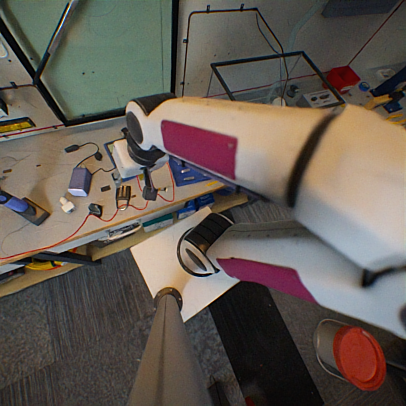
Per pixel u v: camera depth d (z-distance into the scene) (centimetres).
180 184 71.0
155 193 36.5
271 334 137.0
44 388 108.9
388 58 122.5
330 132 10.6
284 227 22.4
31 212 57.7
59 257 83.5
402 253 9.7
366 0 73.8
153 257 60.1
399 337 150.3
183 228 64.9
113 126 78.0
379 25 92.9
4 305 119.5
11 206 51.8
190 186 73.7
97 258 121.0
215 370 124.3
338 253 15.3
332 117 12.3
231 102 18.0
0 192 46.7
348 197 10.4
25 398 106.3
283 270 19.9
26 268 113.2
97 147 73.5
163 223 125.5
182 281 58.9
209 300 58.1
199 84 81.0
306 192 11.6
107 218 64.5
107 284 132.3
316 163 10.9
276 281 22.1
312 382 130.3
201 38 64.5
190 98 21.5
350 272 14.0
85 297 127.6
